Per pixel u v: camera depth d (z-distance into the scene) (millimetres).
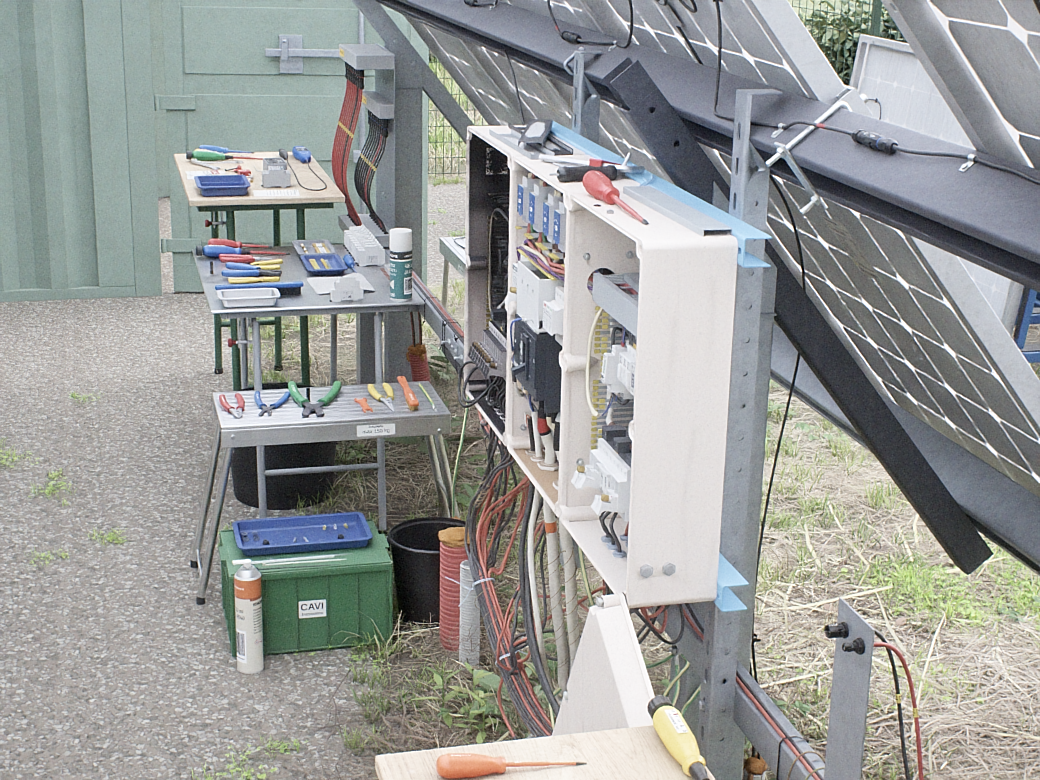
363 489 5176
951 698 3835
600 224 2546
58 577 4481
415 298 4683
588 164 2689
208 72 7234
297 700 3839
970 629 4218
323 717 3768
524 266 2764
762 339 2735
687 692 2905
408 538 4327
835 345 2784
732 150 2494
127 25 7095
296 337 6859
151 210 7354
